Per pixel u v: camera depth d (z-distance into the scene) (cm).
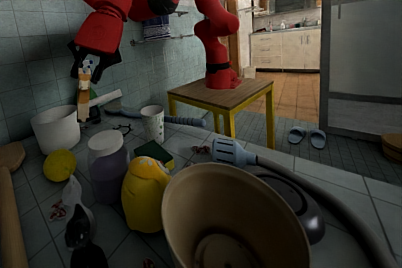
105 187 34.0
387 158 107.3
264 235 23.3
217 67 87.6
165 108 138.9
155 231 27.6
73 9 82.8
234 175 27.1
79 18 85.0
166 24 123.3
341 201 27.9
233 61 301.5
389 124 116.2
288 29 306.9
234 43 294.7
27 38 69.0
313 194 30.7
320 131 132.5
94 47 37.8
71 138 56.2
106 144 35.1
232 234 26.2
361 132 124.8
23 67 68.1
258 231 24.0
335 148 121.0
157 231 28.2
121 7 41.3
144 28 107.8
